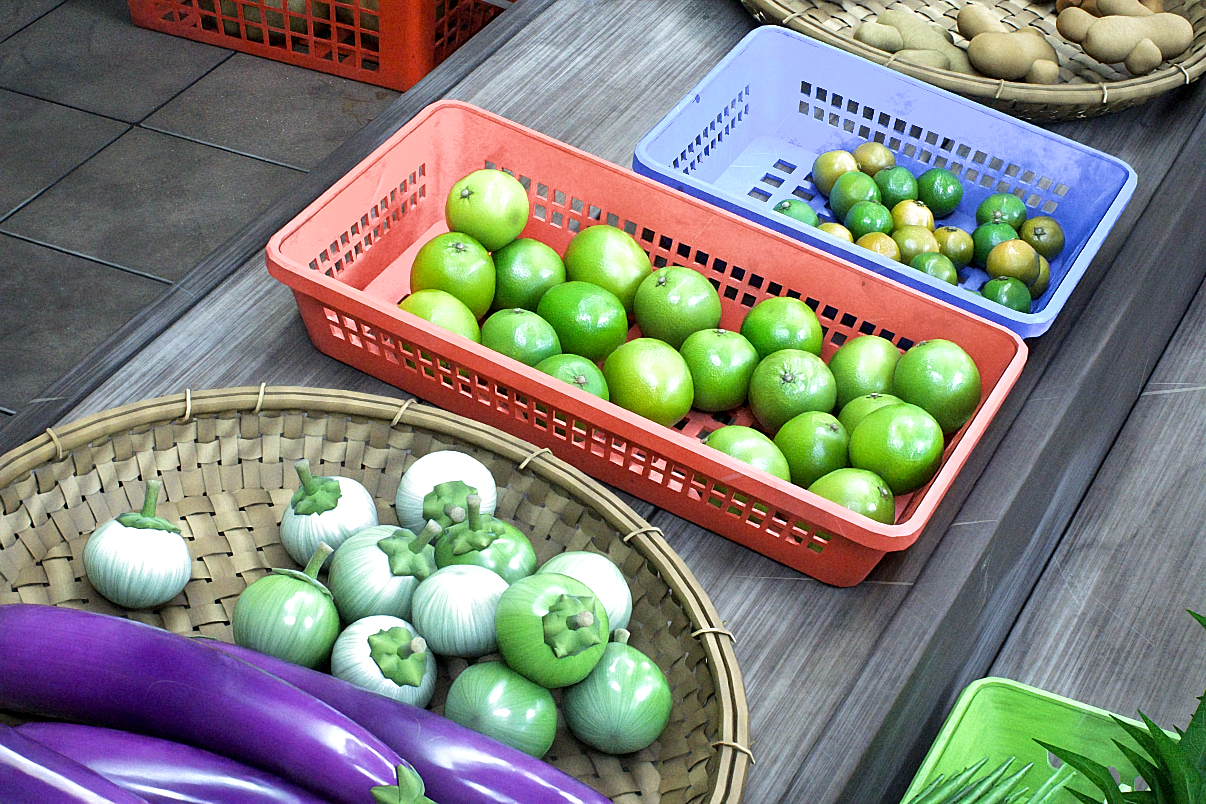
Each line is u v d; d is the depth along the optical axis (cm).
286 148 310.2
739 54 144.0
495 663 103.9
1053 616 130.9
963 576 116.0
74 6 342.5
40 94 320.8
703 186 132.1
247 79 325.5
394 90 323.7
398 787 96.1
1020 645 128.9
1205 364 151.3
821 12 161.9
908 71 150.2
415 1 313.1
